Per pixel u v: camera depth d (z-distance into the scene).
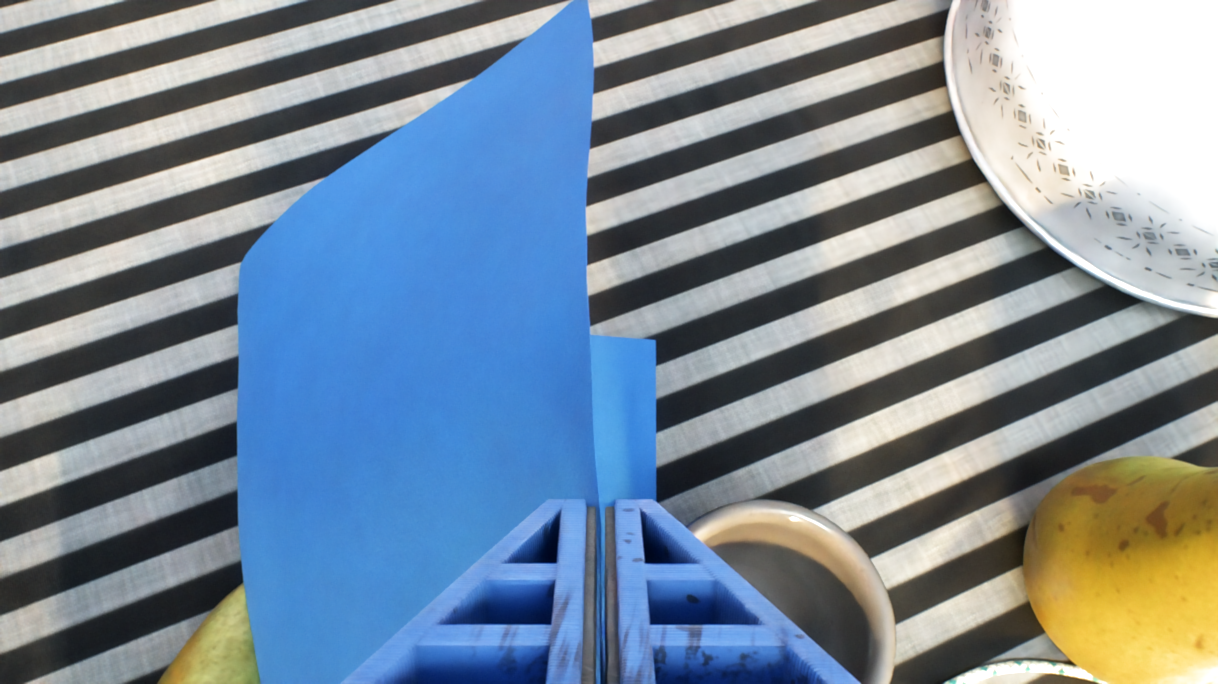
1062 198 0.318
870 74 0.366
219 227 0.321
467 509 0.150
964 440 0.320
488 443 0.147
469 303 0.173
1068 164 0.308
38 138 0.326
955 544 0.307
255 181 0.328
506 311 0.155
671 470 0.307
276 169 0.330
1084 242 0.325
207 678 0.239
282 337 0.242
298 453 0.210
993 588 0.304
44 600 0.277
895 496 0.311
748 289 0.331
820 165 0.351
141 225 0.319
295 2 0.354
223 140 0.332
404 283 0.207
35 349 0.301
